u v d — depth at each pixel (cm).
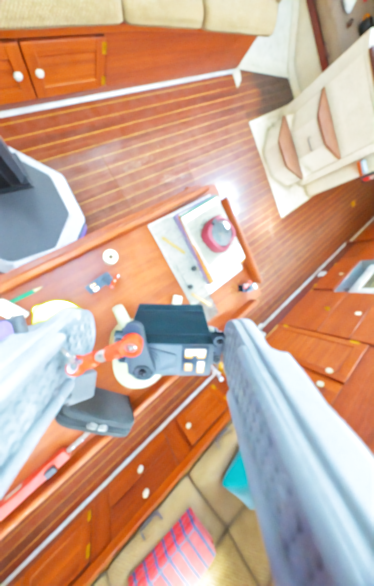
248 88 148.5
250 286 51.3
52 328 6.6
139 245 41.7
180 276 46.3
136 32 84.1
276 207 168.1
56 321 7.0
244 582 86.1
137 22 75.6
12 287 31.0
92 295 37.9
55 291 35.1
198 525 85.1
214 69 130.8
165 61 105.1
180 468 97.1
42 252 73.6
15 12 57.7
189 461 97.9
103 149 104.2
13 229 69.4
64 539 95.5
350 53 119.3
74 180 98.7
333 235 211.4
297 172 153.0
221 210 47.2
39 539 97.8
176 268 45.8
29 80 78.1
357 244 209.8
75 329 7.4
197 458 100.5
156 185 118.4
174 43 98.1
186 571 81.2
